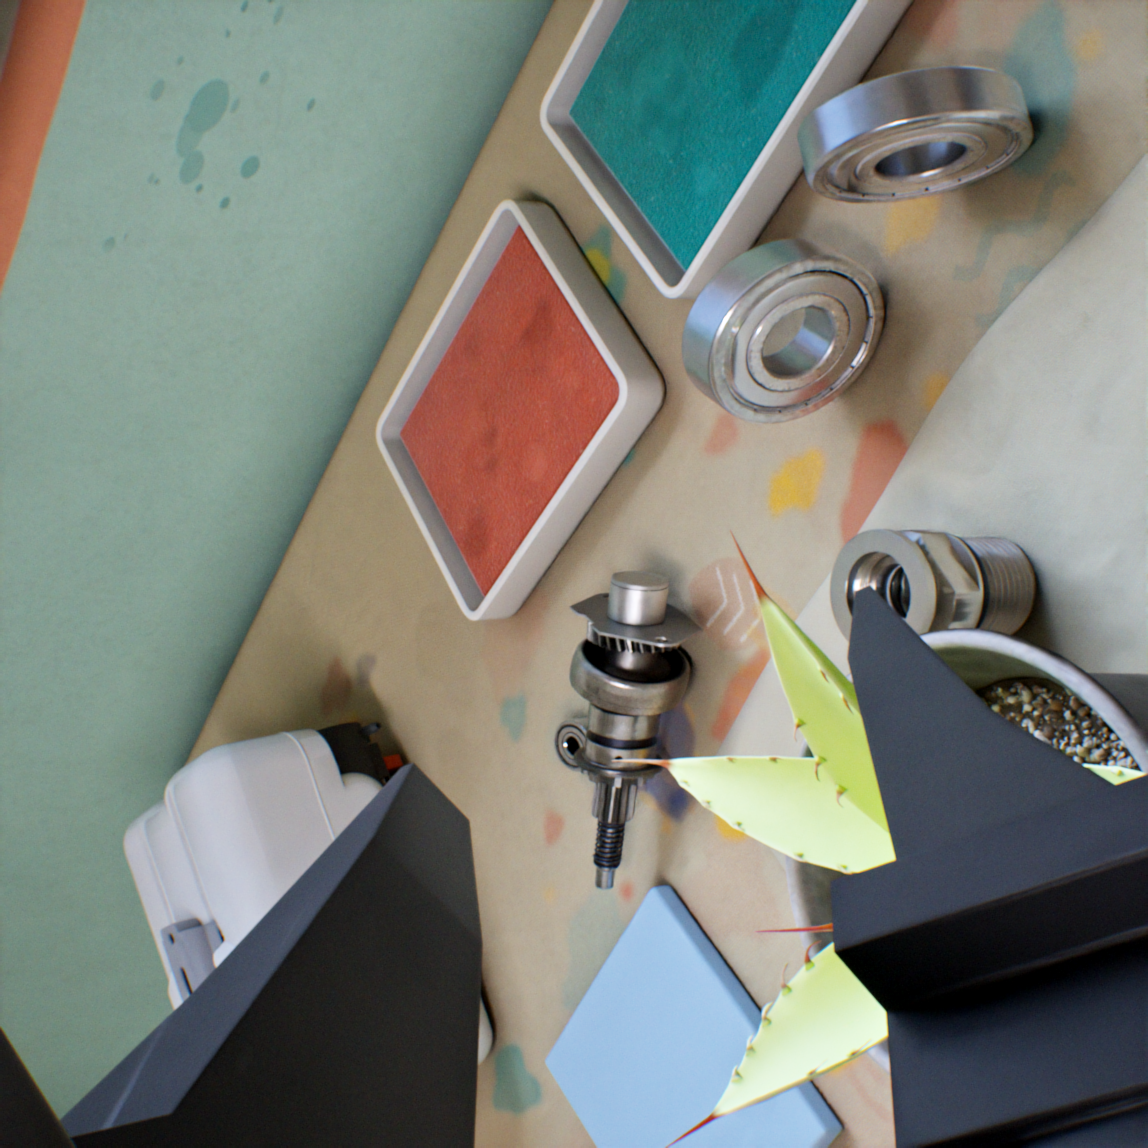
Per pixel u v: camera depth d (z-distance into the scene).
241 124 0.734
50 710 0.998
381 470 0.862
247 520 0.934
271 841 0.778
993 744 0.138
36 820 1.078
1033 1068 0.096
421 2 0.720
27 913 1.159
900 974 0.103
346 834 0.186
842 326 0.579
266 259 0.798
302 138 0.752
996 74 0.508
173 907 0.825
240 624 1.002
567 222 0.730
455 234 0.799
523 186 0.754
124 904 1.197
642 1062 0.700
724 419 0.658
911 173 0.541
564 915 0.757
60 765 1.043
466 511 0.775
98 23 0.671
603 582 0.723
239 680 1.002
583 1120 0.735
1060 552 0.536
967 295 0.561
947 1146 0.095
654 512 0.694
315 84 0.732
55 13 0.661
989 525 0.558
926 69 0.501
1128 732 0.367
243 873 0.773
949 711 0.146
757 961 0.658
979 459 0.560
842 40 0.571
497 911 0.799
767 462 0.640
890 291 0.588
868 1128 0.615
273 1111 0.157
